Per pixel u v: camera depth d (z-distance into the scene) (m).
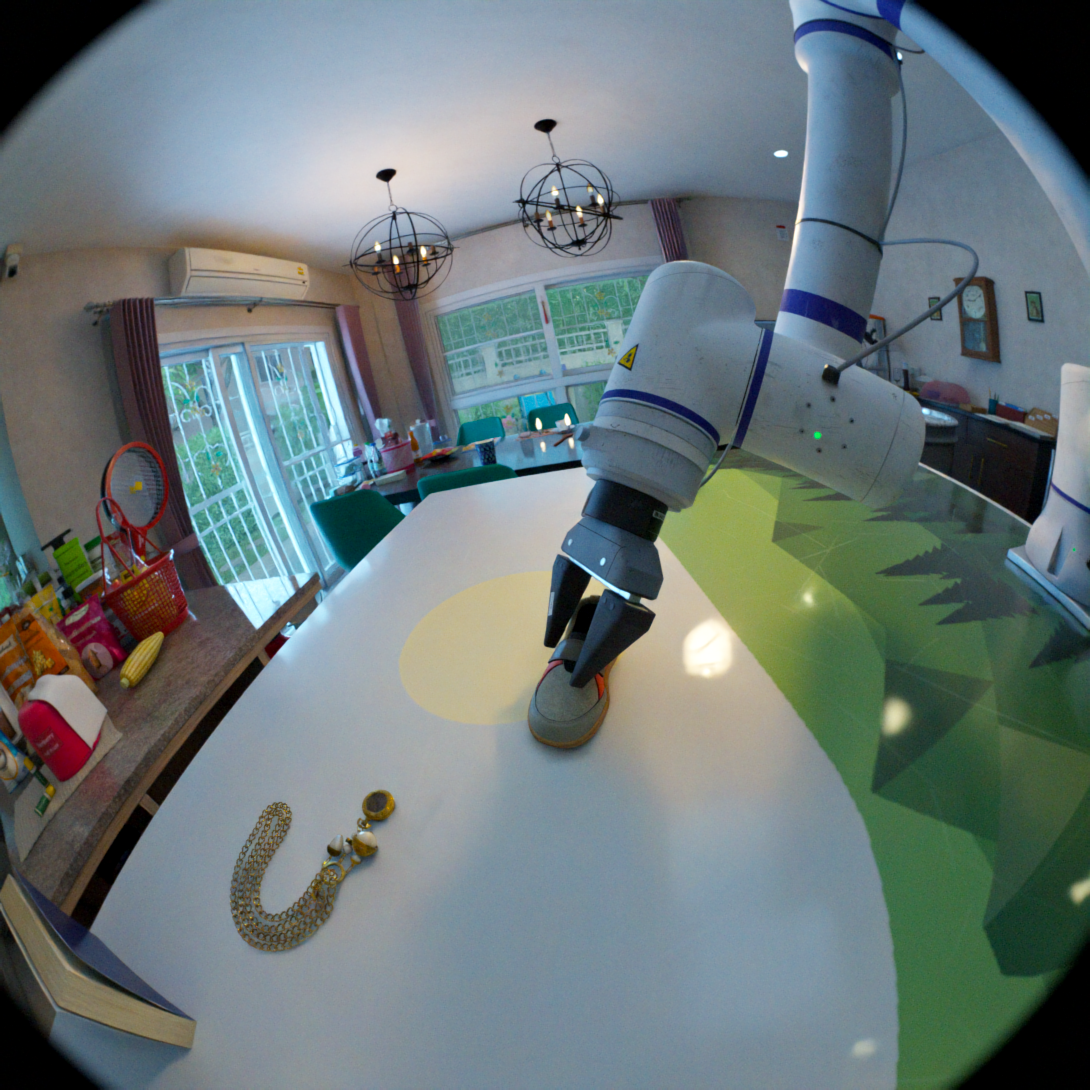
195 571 1.479
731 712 0.265
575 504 0.746
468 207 2.278
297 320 2.404
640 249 2.682
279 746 0.316
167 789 0.453
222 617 0.639
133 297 1.001
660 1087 0.053
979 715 0.151
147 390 1.130
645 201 2.333
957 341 1.248
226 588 0.793
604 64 0.719
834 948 0.089
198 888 0.162
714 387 0.231
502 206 2.378
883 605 0.303
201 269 1.271
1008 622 0.195
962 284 0.085
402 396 3.693
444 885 0.188
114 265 0.796
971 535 0.335
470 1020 0.105
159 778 0.444
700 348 0.226
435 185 1.800
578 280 2.991
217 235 1.307
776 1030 0.061
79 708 0.299
